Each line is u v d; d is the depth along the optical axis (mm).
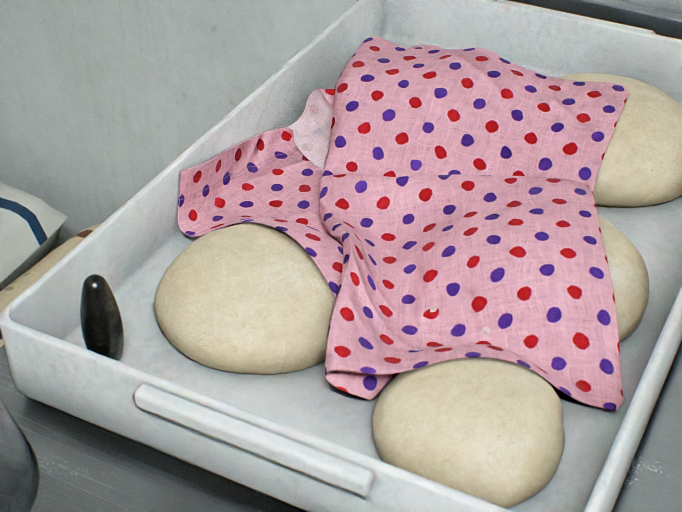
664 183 927
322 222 924
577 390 760
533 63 1127
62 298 793
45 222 1586
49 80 1575
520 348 785
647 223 927
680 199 954
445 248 844
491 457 678
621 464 660
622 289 799
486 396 706
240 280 789
